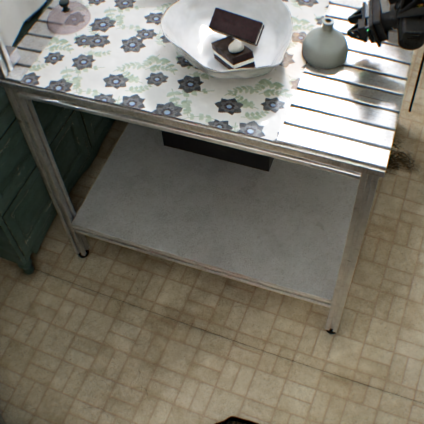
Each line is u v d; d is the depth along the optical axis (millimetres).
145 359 2044
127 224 2062
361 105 1410
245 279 1956
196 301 2153
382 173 1323
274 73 1478
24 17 1644
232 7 1546
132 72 1506
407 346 2017
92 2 1674
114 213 2089
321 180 2119
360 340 2040
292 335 2064
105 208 2102
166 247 2005
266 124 1390
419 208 2314
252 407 1937
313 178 2126
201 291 2173
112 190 2142
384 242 2241
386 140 1350
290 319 2097
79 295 2187
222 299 2152
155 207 2093
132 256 2265
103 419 1937
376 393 1936
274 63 1416
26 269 2208
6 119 1803
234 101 1434
